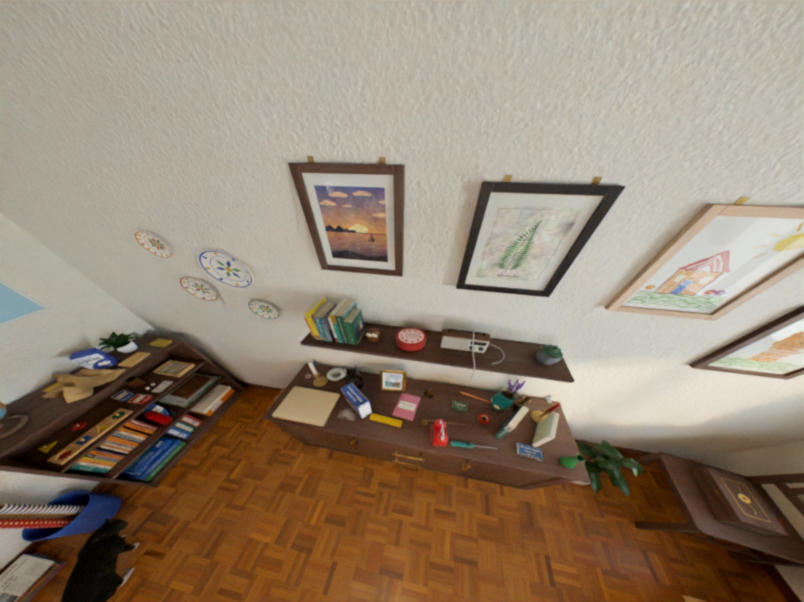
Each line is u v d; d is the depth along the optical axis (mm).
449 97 484
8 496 1167
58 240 1081
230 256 930
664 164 502
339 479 1584
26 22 516
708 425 1277
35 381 1182
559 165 536
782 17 353
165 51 510
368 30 436
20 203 944
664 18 371
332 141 582
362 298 1004
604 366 1055
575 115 471
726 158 478
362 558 1271
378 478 1592
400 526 1384
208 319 1394
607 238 638
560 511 1453
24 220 1018
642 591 1185
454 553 1292
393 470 1634
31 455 1156
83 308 1296
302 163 615
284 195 713
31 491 1236
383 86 490
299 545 1311
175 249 984
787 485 1174
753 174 489
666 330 839
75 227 993
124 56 530
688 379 1019
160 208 835
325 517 1415
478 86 465
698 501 1195
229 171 687
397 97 499
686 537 1359
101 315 1371
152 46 508
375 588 1183
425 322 1049
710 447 1472
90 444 1203
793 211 507
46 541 1312
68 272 1221
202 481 1564
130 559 1257
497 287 808
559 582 1207
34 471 1017
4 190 906
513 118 491
